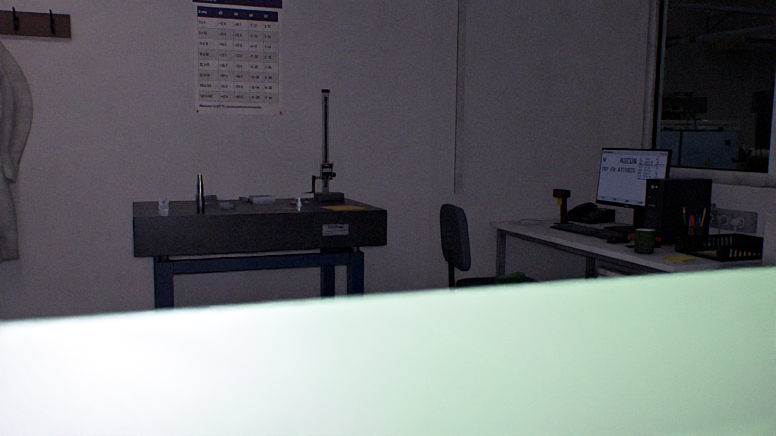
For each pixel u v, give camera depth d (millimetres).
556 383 214
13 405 162
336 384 189
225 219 2657
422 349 197
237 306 181
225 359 178
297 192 3471
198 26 3214
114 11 3087
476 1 3685
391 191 3645
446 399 201
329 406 189
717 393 237
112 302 3229
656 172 3296
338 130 3507
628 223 3811
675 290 228
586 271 4059
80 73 3069
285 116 3405
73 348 165
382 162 3609
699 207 3095
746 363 241
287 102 3401
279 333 183
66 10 3021
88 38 3063
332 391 189
